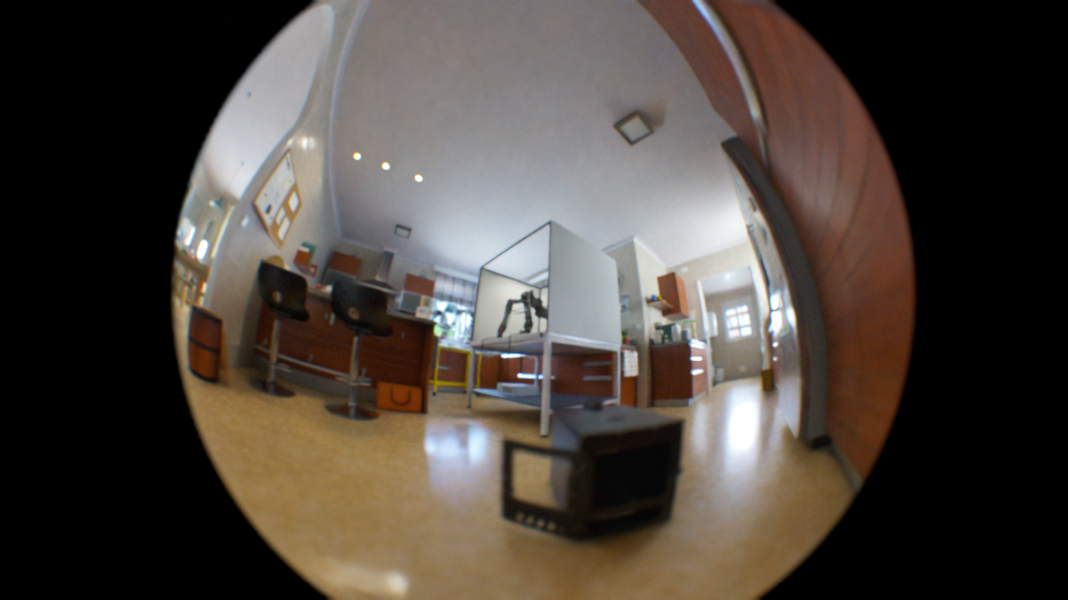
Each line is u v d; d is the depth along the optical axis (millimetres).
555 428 783
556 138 1878
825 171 186
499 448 1156
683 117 1409
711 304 5711
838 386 244
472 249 3970
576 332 1931
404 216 2972
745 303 4837
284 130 877
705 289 5252
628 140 1762
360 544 153
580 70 1185
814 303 493
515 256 4195
